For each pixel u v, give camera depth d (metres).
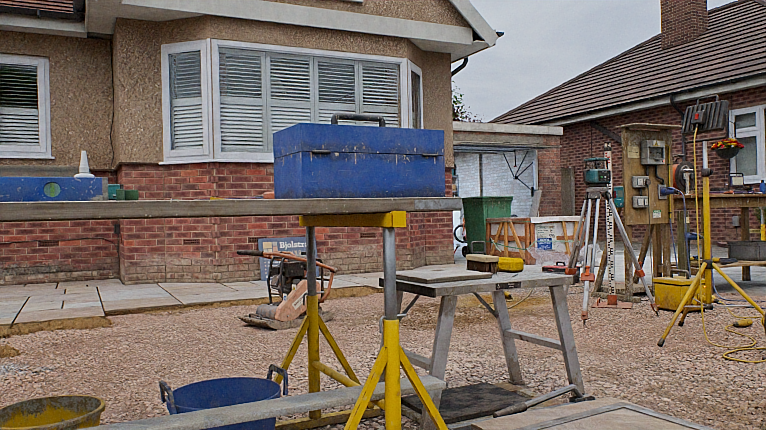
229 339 3.862
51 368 3.196
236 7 6.775
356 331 4.016
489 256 2.435
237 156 6.847
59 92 7.330
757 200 5.540
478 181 16.138
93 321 4.427
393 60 7.704
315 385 2.198
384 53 7.641
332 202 1.559
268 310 4.247
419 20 7.816
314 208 1.538
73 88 7.395
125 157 6.757
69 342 3.896
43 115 7.283
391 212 1.598
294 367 3.084
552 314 4.502
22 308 5.245
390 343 1.640
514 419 1.994
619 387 2.621
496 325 4.109
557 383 2.685
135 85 6.809
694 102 12.636
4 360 3.420
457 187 17.221
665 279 4.505
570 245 9.040
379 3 7.574
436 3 7.928
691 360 3.036
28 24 6.935
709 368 2.887
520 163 14.758
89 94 7.470
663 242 5.211
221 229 6.776
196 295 5.708
